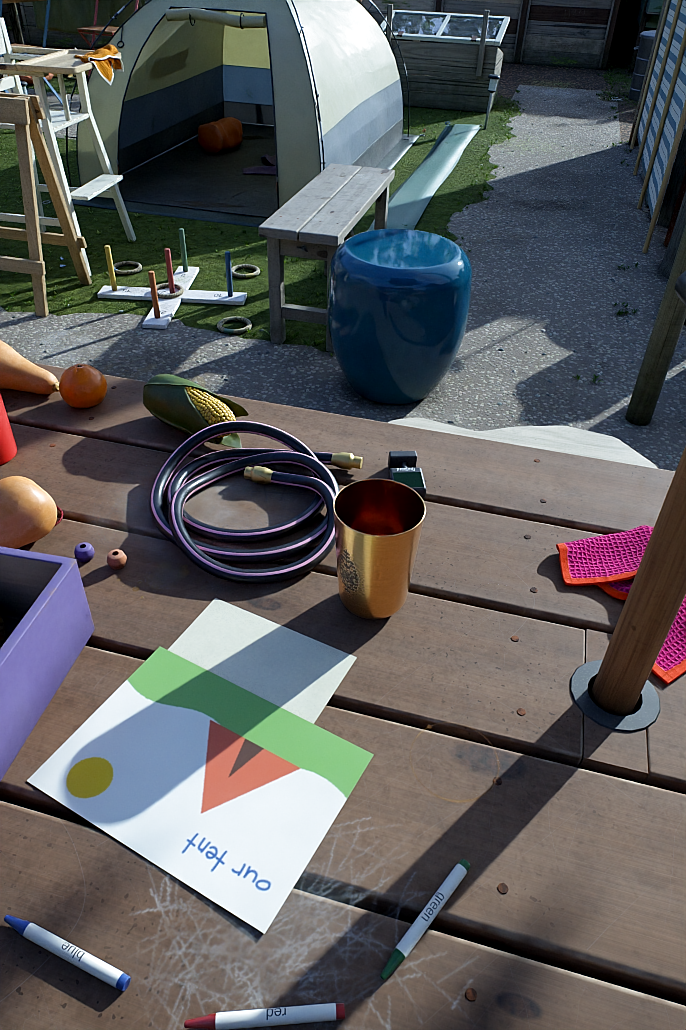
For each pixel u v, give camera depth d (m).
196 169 4.510
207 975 0.444
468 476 0.851
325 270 3.247
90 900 0.476
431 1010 0.433
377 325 2.149
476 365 2.642
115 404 0.952
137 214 3.803
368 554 0.604
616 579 0.707
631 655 0.560
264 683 0.613
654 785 0.566
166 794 0.533
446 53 5.940
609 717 0.596
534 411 2.405
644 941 0.466
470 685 0.619
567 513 0.803
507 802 0.537
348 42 4.254
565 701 0.609
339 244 2.438
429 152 5.030
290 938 0.462
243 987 0.440
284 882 0.487
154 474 0.837
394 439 0.907
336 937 0.463
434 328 2.164
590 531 0.792
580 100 6.685
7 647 0.528
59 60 2.888
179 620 0.666
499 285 3.229
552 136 5.521
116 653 0.636
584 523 0.791
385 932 0.466
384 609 0.652
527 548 0.756
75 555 0.715
